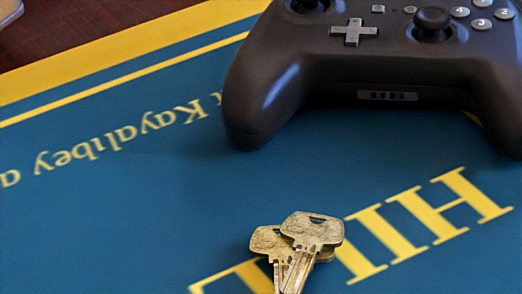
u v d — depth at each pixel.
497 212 0.652
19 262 0.639
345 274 0.624
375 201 0.662
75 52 0.770
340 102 0.712
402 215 0.653
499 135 0.667
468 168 0.678
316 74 0.700
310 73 0.700
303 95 0.704
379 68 0.694
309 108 0.721
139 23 0.791
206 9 0.798
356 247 0.637
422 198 0.662
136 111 0.725
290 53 0.698
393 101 0.706
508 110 0.663
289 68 0.693
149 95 0.735
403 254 0.632
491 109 0.671
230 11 0.795
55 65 0.761
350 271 0.625
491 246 0.634
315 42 0.704
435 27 0.691
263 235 0.635
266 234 0.636
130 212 0.663
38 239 0.651
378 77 0.697
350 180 0.674
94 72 0.754
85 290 0.623
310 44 0.703
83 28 0.790
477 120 0.707
